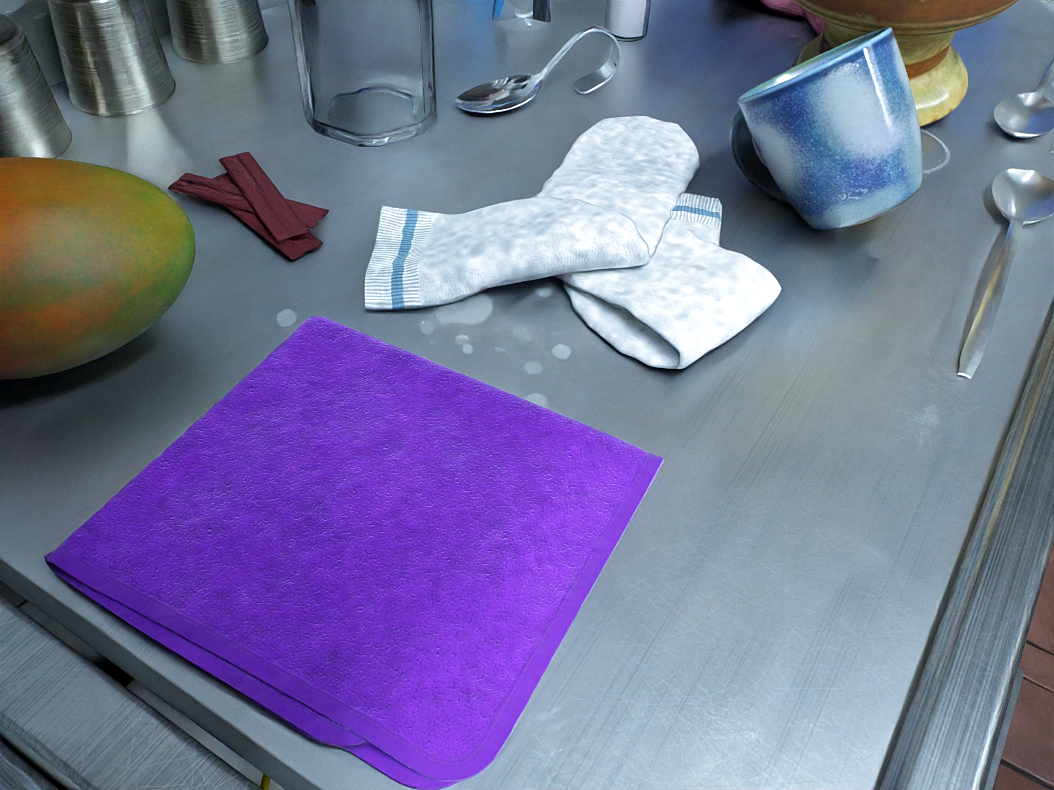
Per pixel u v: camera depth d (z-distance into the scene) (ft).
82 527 1.261
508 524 1.300
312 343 1.537
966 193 1.976
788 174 1.738
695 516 1.354
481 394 1.459
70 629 1.298
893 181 1.683
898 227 1.881
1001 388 1.562
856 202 1.701
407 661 1.150
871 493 1.394
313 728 1.095
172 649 1.161
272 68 2.274
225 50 2.264
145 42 2.049
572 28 2.481
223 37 2.244
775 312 1.683
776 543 1.325
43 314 1.319
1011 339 1.650
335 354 1.526
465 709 1.120
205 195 1.846
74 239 1.327
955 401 1.537
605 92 2.240
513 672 1.156
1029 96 2.237
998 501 1.336
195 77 2.231
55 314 1.327
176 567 1.237
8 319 1.304
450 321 1.639
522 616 1.211
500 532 1.291
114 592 1.208
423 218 1.798
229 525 1.286
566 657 1.190
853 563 1.305
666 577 1.279
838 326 1.661
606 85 2.264
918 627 1.236
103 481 1.367
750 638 1.217
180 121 2.086
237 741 1.148
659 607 1.246
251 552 1.257
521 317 1.652
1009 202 1.946
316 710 1.104
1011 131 2.112
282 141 2.040
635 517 1.350
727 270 1.649
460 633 1.180
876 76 1.619
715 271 1.649
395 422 1.430
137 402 1.480
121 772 1.169
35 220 1.309
